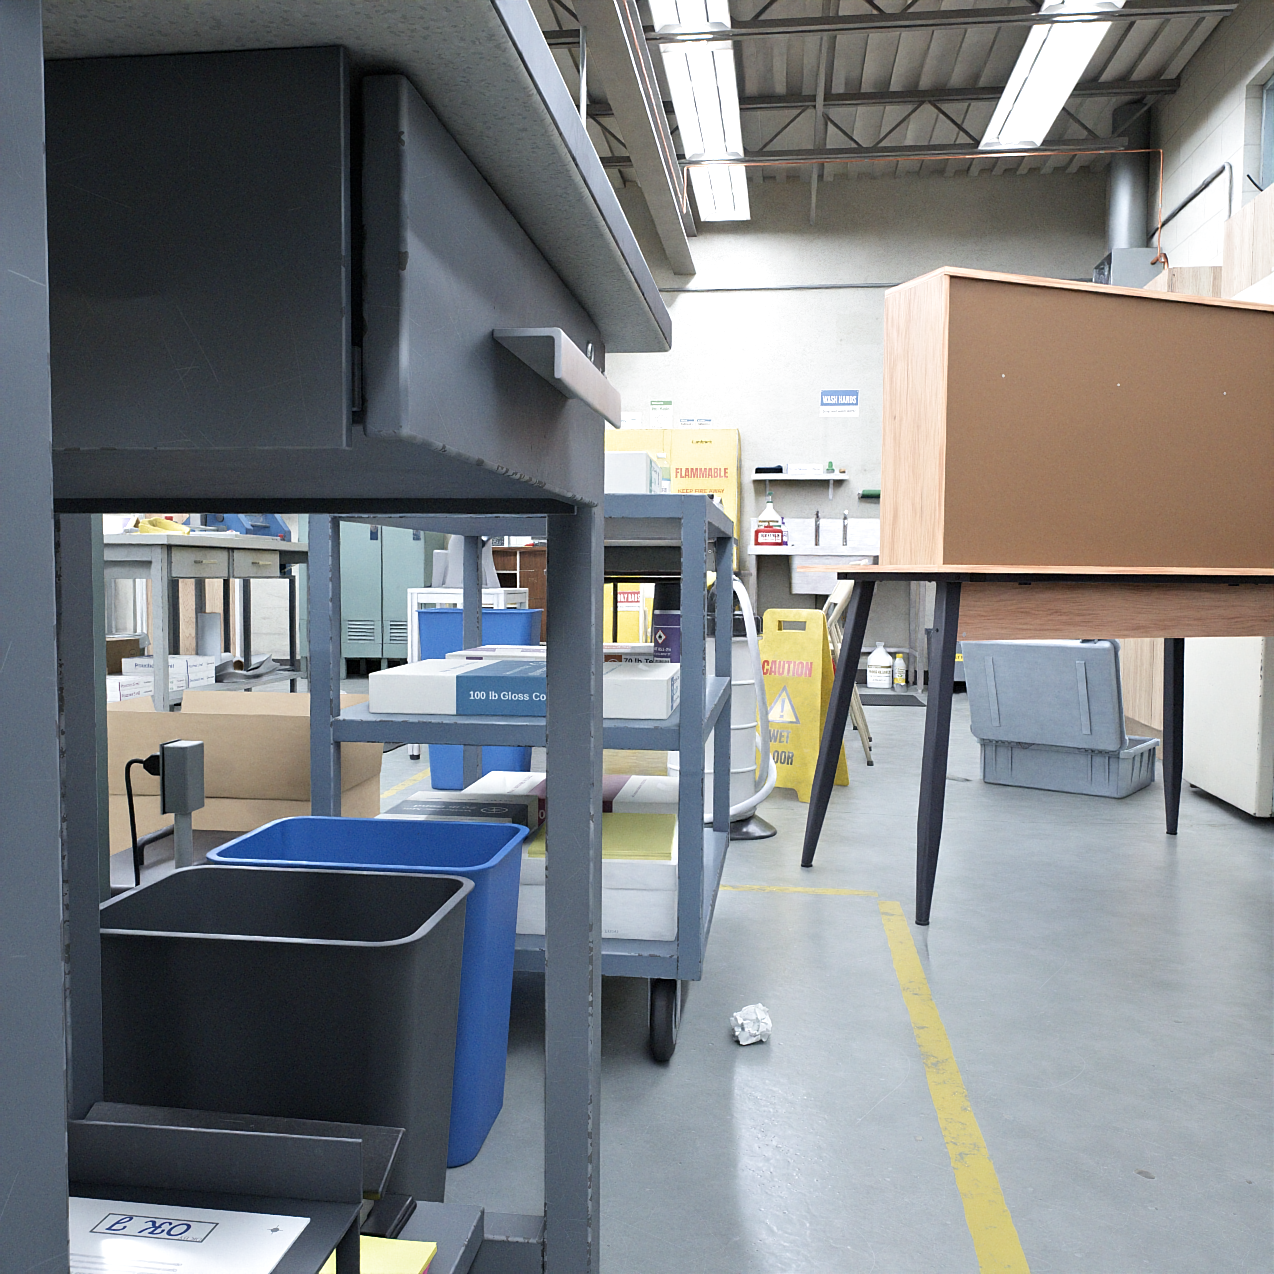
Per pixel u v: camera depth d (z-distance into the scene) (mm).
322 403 428
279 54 423
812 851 2890
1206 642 3755
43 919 242
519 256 612
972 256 7525
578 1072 955
